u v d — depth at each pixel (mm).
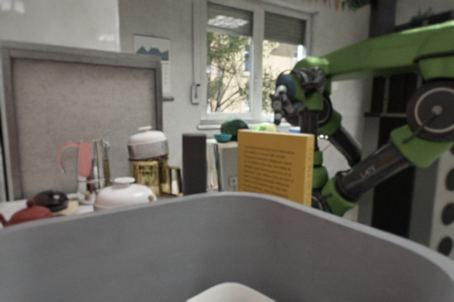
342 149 1077
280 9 3254
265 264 404
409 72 812
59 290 319
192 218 405
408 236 851
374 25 779
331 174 3901
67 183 995
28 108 912
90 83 994
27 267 301
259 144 588
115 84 1035
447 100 555
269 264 399
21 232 299
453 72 538
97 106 1014
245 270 417
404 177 855
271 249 398
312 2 3351
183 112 2698
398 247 271
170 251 387
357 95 3980
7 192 1770
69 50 936
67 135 977
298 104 726
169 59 2563
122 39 2349
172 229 389
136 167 930
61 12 1605
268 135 568
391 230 901
